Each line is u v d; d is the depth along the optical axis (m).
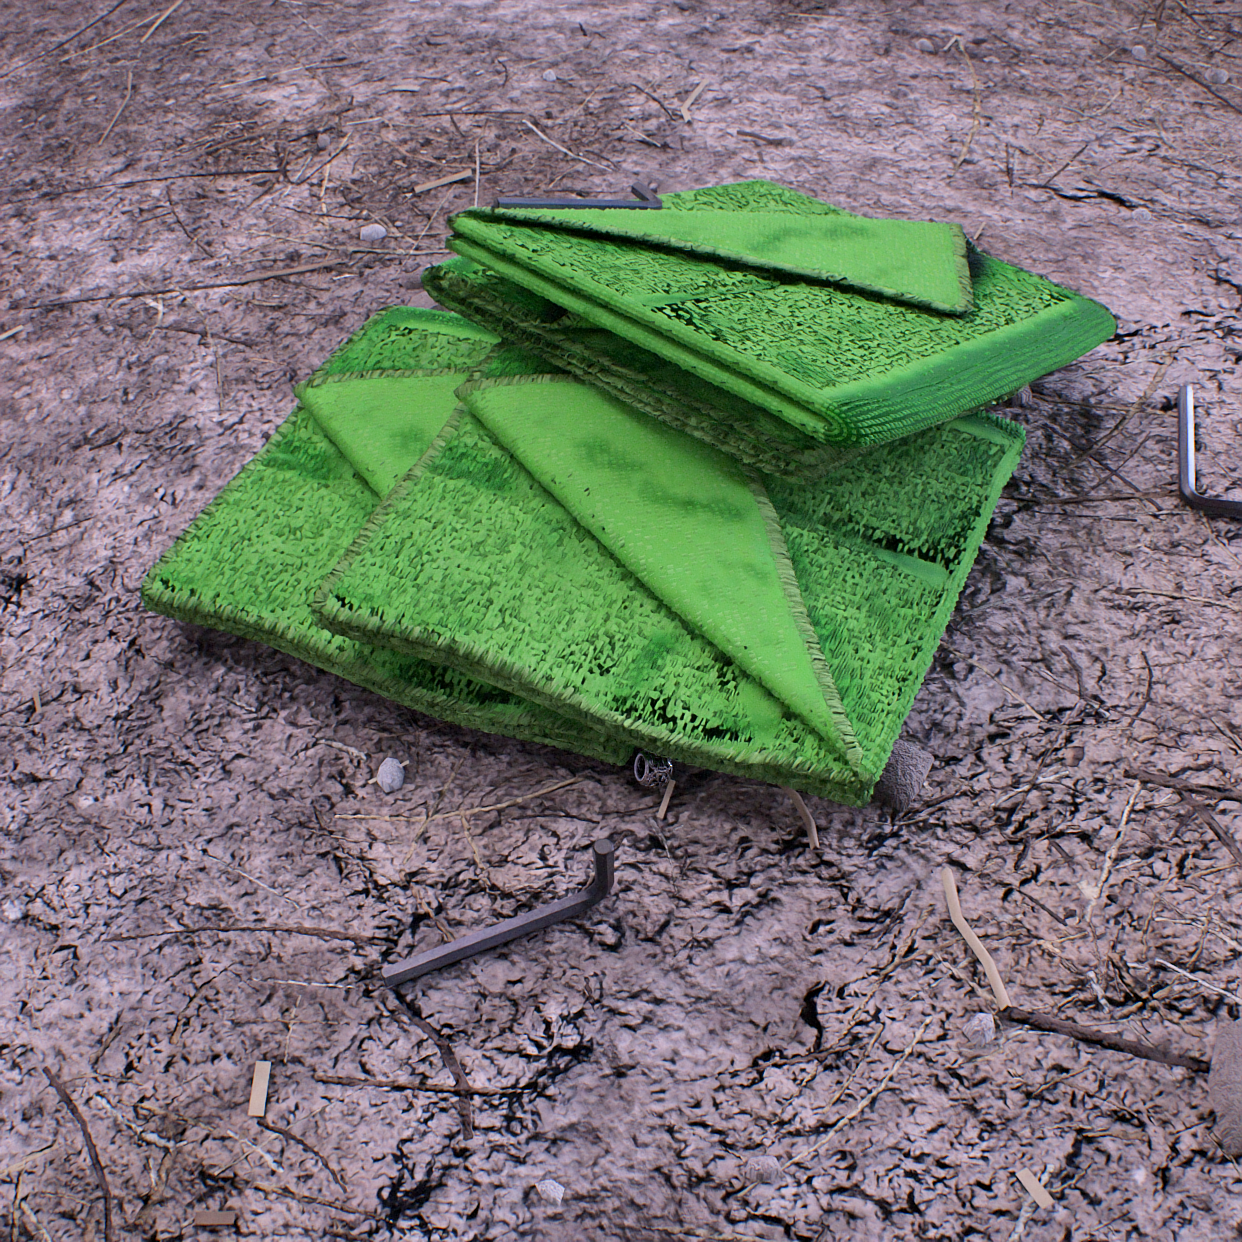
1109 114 0.858
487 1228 0.432
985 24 0.949
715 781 0.540
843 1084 0.456
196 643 0.606
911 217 0.788
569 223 0.622
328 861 0.527
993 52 0.920
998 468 0.610
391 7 1.025
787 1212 0.429
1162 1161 0.429
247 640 0.605
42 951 0.507
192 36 1.021
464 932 0.504
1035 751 0.539
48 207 0.866
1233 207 0.781
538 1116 0.456
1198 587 0.589
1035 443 0.655
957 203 0.795
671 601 0.542
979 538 0.584
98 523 0.662
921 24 0.953
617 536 0.559
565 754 0.554
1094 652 0.570
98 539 0.654
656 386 0.591
